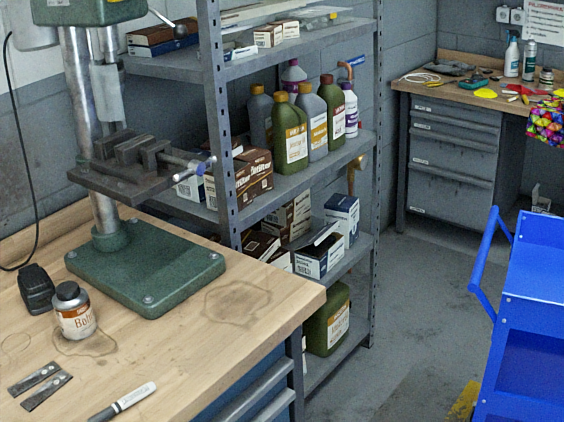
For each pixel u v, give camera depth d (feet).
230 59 4.140
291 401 4.059
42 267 3.933
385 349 7.449
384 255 9.434
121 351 3.354
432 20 9.550
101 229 4.118
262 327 3.511
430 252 9.424
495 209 4.952
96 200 3.996
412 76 8.854
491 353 4.213
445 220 9.329
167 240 4.261
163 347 3.380
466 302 8.185
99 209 4.030
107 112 4.832
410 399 6.621
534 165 9.672
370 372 7.091
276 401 3.987
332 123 5.561
